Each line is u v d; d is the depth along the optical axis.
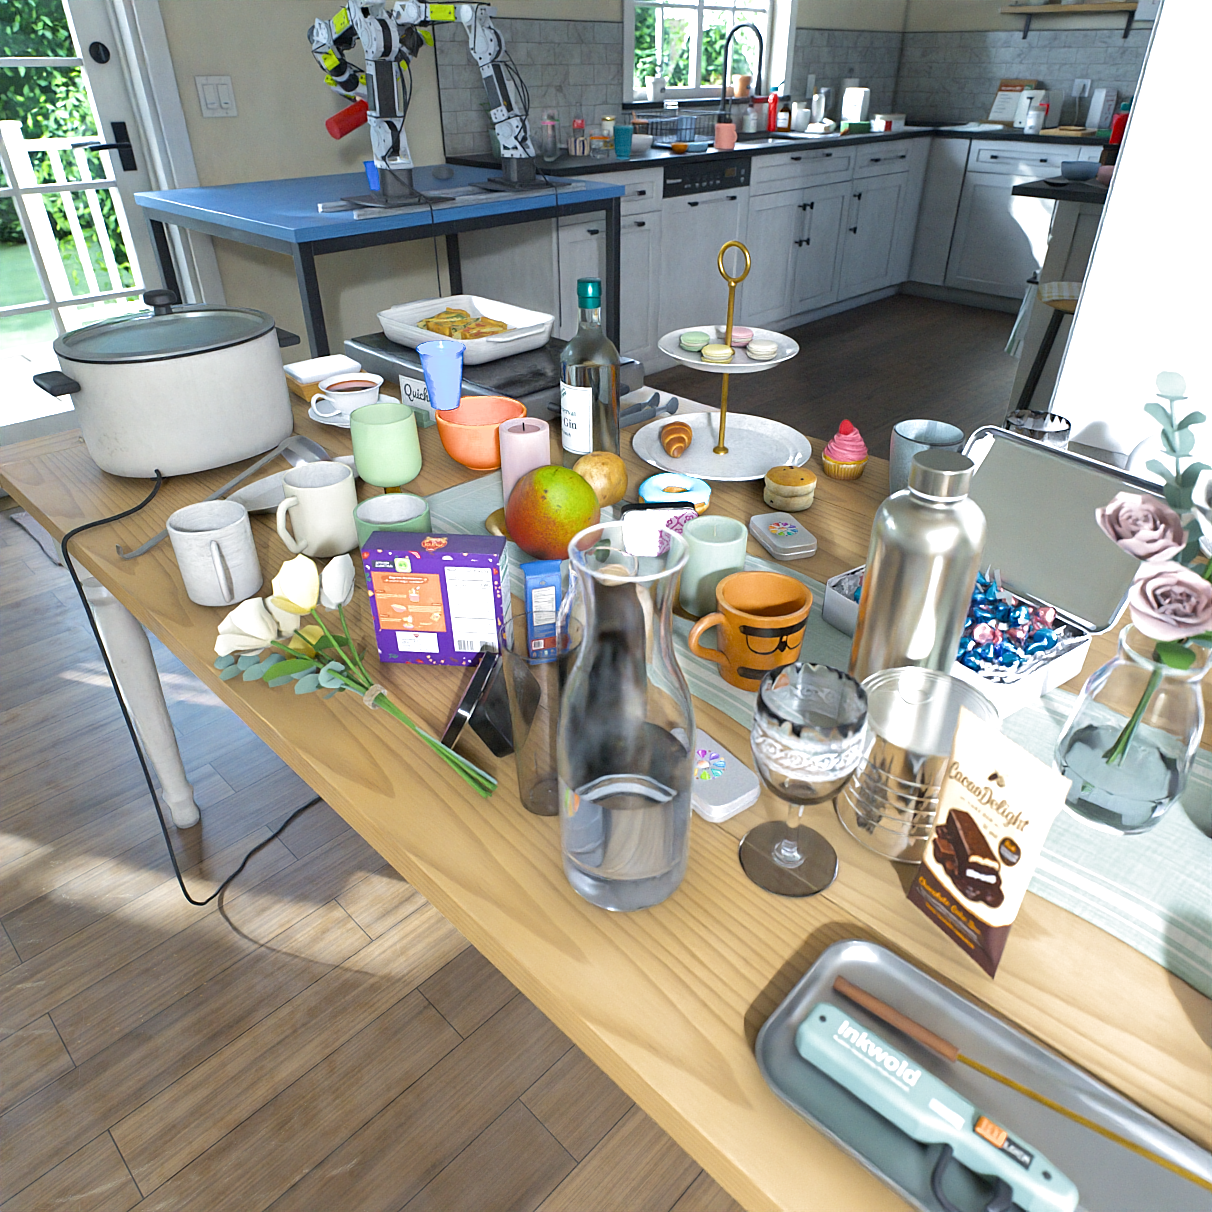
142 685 1.501
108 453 1.210
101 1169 1.172
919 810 0.629
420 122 3.387
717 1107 0.508
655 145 3.801
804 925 0.614
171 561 1.052
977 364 4.241
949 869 0.572
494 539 0.824
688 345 1.256
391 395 1.566
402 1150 1.193
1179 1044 0.541
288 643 0.906
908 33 5.392
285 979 1.413
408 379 1.424
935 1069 0.523
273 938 1.479
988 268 5.017
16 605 2.368
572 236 3.354
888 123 4.683
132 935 1.483
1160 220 1.006
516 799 0.717
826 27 4.887
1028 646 0.834
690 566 0.919
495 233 3.498
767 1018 0.555
